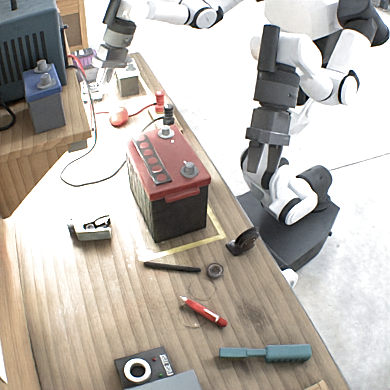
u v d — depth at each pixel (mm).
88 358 683
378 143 2655
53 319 737
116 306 767
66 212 941
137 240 884
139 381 623
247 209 1954
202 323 746
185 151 855
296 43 700
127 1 1019
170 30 3973
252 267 840
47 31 709
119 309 763
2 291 617
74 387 637
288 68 735
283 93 733
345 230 2083
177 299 783
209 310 748
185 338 722
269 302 779
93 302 771
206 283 811
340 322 1689
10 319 608
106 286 800
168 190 778
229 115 2817
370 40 939
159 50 3594
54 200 968
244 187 2305
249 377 664
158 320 749
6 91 760
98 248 868
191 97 2981
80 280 807
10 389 454
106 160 1076
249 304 776
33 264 829
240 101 2955
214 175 1038
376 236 2050
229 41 3777
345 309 1737
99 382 649
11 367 505
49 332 715
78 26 2578
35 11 676
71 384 641
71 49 2683
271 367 677
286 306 771
